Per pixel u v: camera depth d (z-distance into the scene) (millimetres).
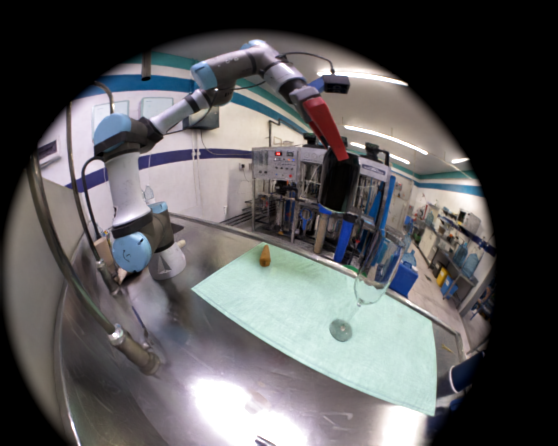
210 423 153
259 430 146
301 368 228
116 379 155
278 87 108
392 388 147
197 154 1345
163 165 1150
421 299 1229
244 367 236
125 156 145
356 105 1009
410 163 2234
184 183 1459
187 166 1367
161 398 174
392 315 285
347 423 128
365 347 236
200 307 341
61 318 95
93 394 74
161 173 1185
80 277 241
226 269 446
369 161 887
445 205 1346
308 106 96
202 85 101
